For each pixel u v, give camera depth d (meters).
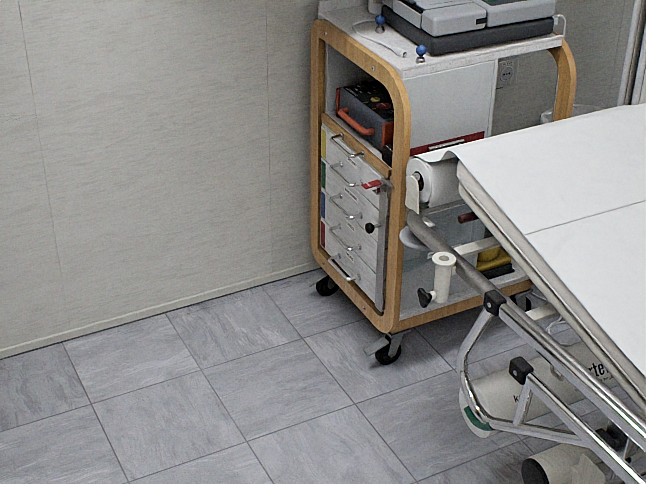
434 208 2.248
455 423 2.543
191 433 2.507
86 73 2.453
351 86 2.606
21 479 2.371
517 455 2.449
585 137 2.116
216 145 2.729
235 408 2.585
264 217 2.926
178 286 2.906
